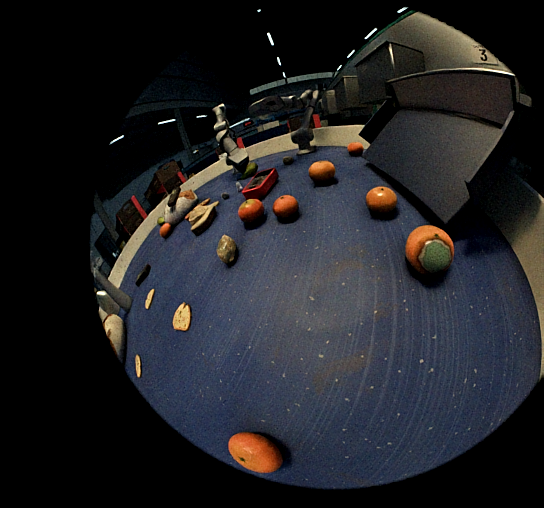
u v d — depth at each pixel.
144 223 0.500
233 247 0.211
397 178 0.275
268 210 0.310
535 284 0.078
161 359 0.072
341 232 0.229
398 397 0.076
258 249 0.227
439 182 0.190
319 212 0.274
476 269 0.146
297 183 0.392
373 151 0.375
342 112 1.443
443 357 0.091
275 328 0.138
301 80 8.517
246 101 8.623
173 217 0.384
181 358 0.090
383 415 0.065
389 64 0.253
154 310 0.138
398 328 0.125
